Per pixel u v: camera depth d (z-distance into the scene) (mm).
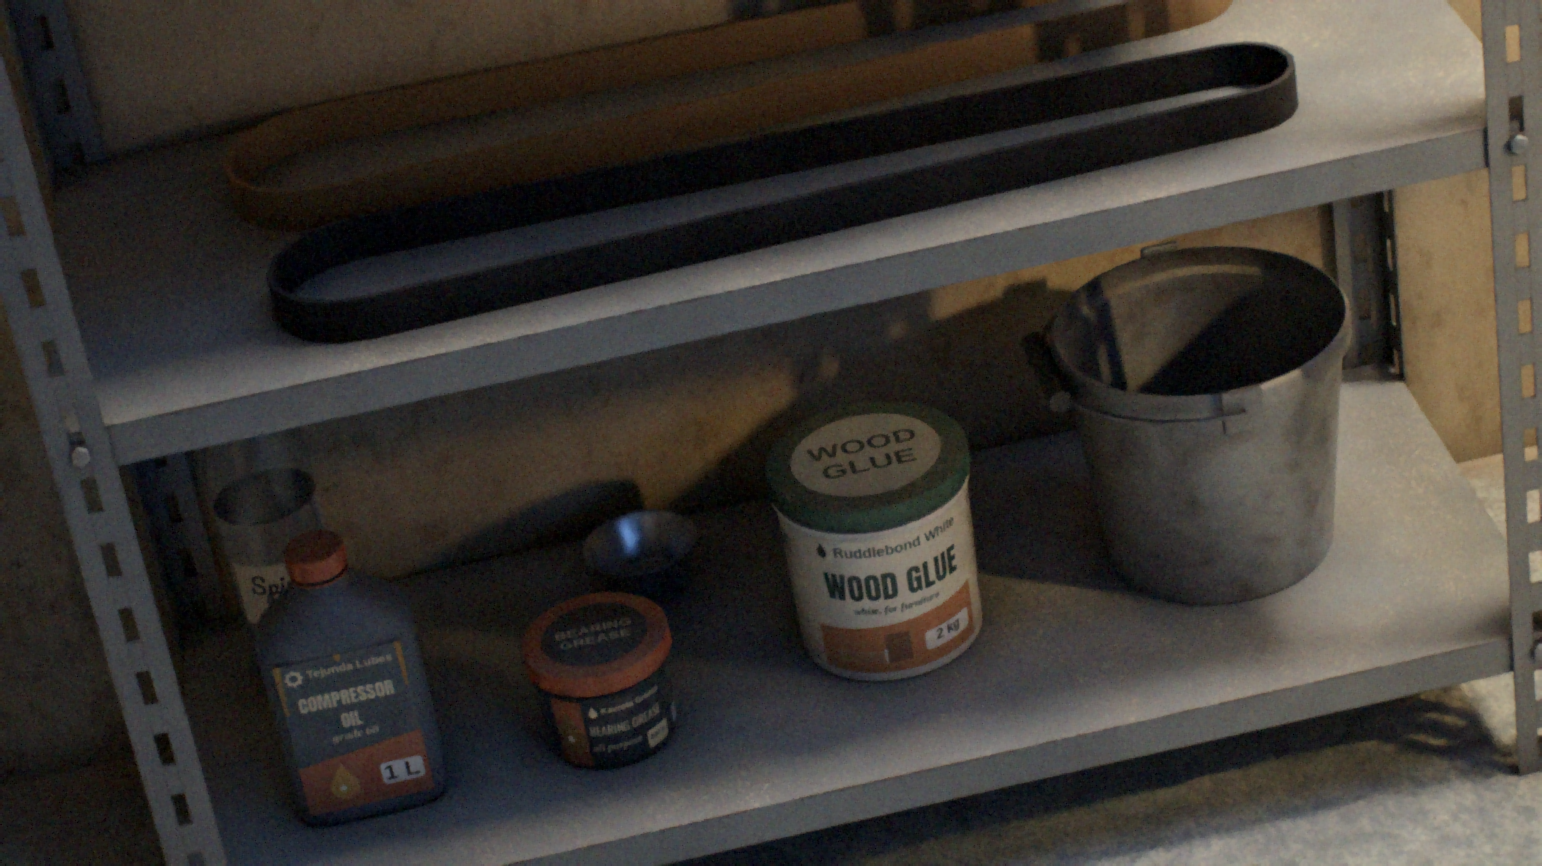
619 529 2761
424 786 2534
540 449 2788
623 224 2385
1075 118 2416
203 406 2262
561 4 2610
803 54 2568
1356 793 2590
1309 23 2485
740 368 2782
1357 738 2645
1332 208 2787
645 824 2487
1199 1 2501
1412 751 2622
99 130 2599
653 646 2520
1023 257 2307
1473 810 2553
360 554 2807
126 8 2557
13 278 2195
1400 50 2428
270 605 2492
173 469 2730
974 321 2796
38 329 2215
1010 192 2339
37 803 2829
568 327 2278
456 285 2294
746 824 2490
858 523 2510
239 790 2597
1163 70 2410
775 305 2295
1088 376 2663
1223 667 2541
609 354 2292
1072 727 2507
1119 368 2690
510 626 2726
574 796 2528
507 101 2563
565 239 2379
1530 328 2884
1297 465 2553
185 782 2394
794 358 2786
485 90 2557
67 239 2494
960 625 2590
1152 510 2572
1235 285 2676
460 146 2525
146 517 2714
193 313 2370
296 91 2609
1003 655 2595
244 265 2418
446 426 2764
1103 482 2600
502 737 2603
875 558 2530
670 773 2534
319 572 2447
